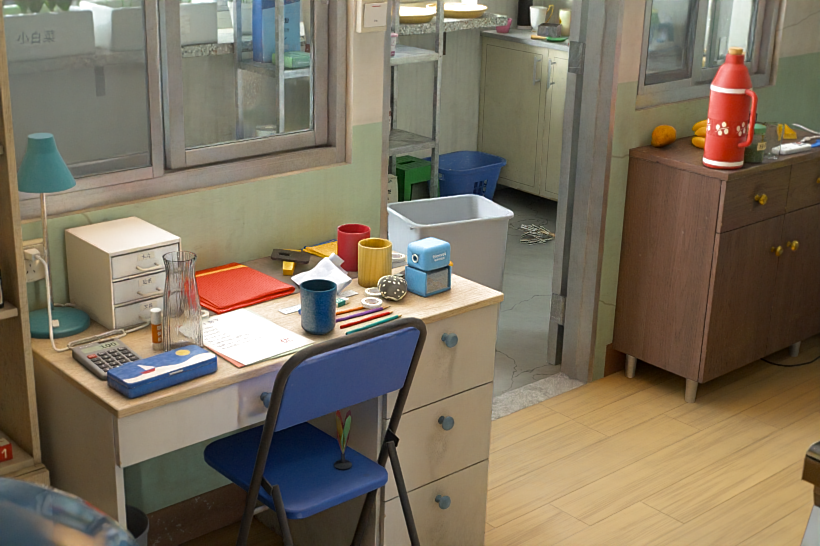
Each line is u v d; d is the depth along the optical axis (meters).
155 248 2.529
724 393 4.019
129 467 2.901
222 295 2.703
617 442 3.663
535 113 5.799
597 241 3.900
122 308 2.514
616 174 3.858
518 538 3.136
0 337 2.417
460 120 6.035
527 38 5.751
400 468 2.585
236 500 3.155
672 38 3.903
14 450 2.442
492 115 6.023
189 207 2.812
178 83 2.770
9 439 2.486
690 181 3.714
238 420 2.388
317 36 2.996
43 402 2.447
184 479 3.023
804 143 3.925
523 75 5.808
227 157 2.916
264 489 2.396
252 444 2.674
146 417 2.238
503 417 3.804
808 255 4.076
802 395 4.021
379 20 3.005
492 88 5.984
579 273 3.973
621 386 4.050
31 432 2.395
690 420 3.820
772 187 3.802
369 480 2.536
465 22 5.572
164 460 2.965
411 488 2.792
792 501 3.355
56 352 2.409
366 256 2.780
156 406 2.228
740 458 3.587
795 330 4.159
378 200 3.203
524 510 3.270
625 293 4.006
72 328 2.493
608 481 3.434
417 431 2.752
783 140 4.040
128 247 2.493
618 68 3.721
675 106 3.970
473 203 4.407
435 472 2.834
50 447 2.468
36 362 2.431
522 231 5.674
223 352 2.420
